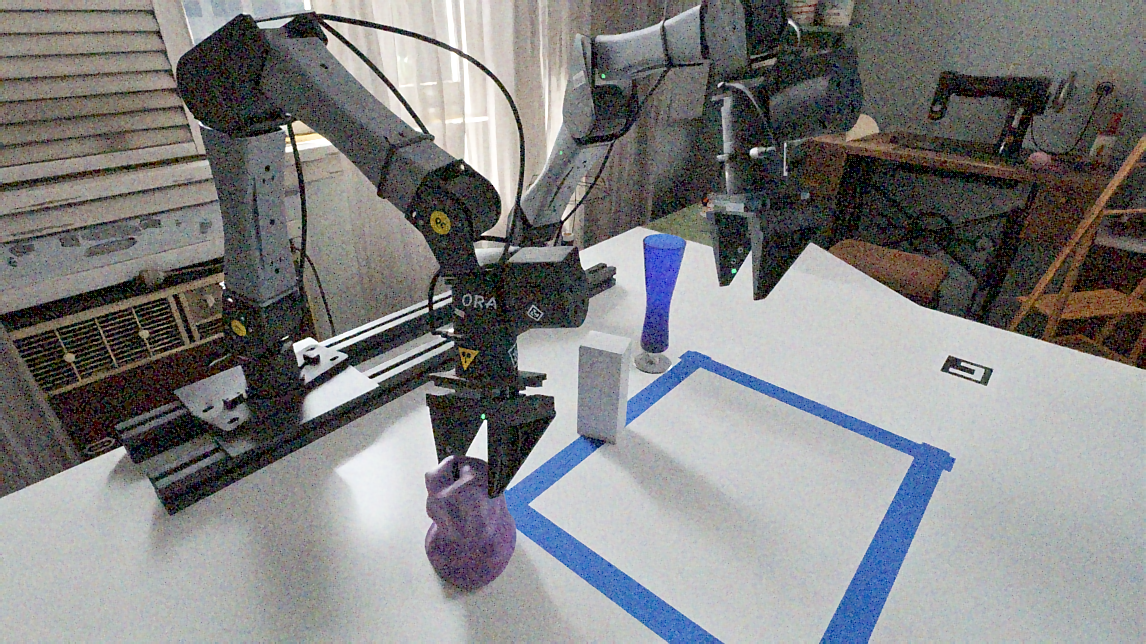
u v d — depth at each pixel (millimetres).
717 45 563
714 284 1162
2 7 1057
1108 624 529
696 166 3093
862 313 1060
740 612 535
